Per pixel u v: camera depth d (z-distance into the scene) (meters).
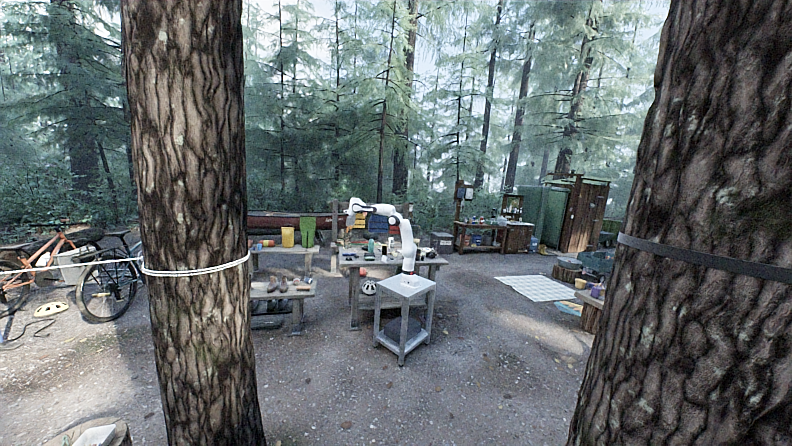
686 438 0.465
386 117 9.036
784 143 0.369
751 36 0.393
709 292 0.440
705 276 0.444
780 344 0.380
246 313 0.998
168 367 0.834
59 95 6.337
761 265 0.390
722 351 0.427
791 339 0.372
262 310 2.854
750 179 0.396
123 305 2.697
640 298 0.548
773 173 0.379
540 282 4.548
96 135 7.226
